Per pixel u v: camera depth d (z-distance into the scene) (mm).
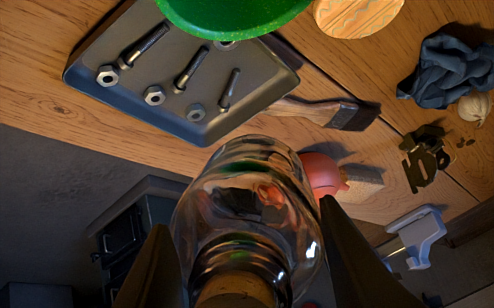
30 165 1767
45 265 2734
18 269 2671
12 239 2286
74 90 331
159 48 319
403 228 999
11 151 1648
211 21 195
